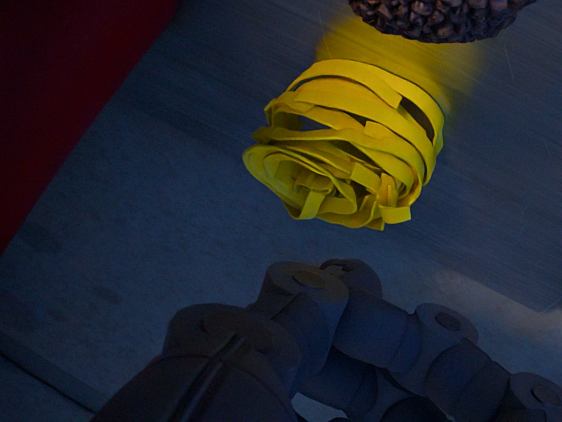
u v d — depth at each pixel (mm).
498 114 233
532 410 136
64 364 324
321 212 264
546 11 183
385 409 164
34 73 202
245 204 366
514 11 146
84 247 344
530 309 373
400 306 362
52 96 209
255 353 108
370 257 368
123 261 345
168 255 351
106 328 333
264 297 143
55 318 330
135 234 351
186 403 81
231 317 117
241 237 360
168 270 348
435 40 148
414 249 364
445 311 162
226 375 90
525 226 291
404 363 153
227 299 348
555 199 263
